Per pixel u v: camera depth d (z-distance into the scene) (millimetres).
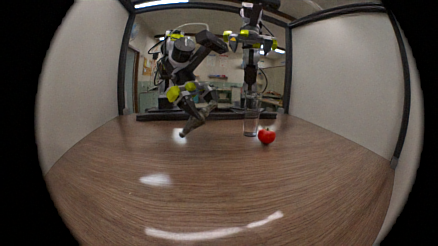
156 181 202
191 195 187
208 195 193
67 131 159
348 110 452
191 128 310
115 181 162
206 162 291
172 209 150
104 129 378
